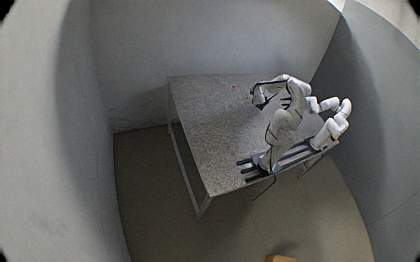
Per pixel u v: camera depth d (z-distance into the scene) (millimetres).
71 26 571
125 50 1303
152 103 1974
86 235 593
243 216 1698
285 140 839
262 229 1616
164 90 1895
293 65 2263
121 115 1906
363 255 1224
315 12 1470
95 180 1047
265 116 1447
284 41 1837
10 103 179
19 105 240
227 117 1341
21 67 207
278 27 1631
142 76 1626
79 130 894
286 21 1569
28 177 271
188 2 1143
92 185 957
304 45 1969
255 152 1164
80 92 933
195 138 1149
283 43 1862
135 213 1494
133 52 1361
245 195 1872
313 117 1638
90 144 1094
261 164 1061
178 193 1752
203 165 1026
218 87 1601
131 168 1817
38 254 149
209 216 1644
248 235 1555
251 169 1042
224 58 1827
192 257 1317
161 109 2109
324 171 2311
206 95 1481
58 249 288
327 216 1775
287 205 1849
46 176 406
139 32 1220
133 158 1907
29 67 266
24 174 249
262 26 1580
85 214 692
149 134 2184
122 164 1820
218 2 1222
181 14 1229
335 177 2267
